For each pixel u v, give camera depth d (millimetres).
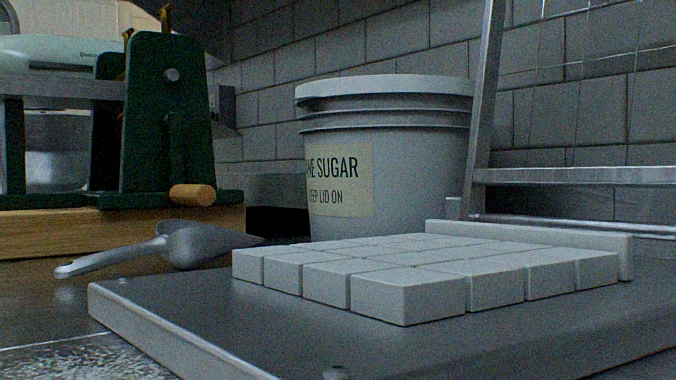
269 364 217
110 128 863
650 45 662
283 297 333
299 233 867
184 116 768
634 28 676
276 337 252
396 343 241
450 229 475
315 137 700
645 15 666
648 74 665
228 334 258
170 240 562
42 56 1148
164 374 276
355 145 663
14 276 553
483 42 559
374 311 281
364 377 201
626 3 683
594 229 460
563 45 748
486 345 237
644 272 398
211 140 790
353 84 651
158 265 608
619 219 645
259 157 1371
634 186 438
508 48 813
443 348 233
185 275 410
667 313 300
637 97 675
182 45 766
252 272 375
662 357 292
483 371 224
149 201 728
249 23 1392
